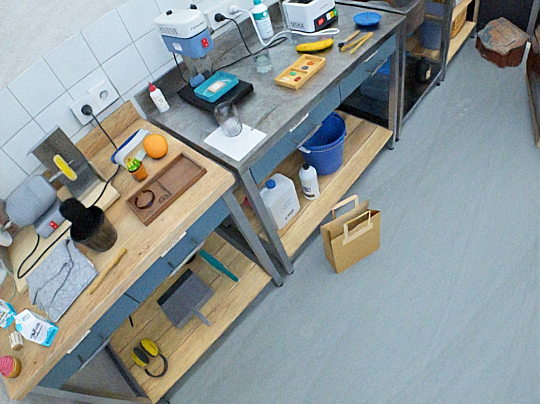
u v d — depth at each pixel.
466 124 1.991
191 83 1.190
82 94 1.007
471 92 2.173
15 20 0.727
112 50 1.021
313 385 1.268
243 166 0.933
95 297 0.743
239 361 1.401
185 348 1.324
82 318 0.710
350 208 1.800
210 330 1.359
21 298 0.787
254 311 1.547
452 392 1.104
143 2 1.017
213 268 1.557
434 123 2.058
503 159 1.753
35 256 0.851
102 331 0.808
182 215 0.851
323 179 1.753
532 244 1.394
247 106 1.091
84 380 1.054
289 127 1.017
